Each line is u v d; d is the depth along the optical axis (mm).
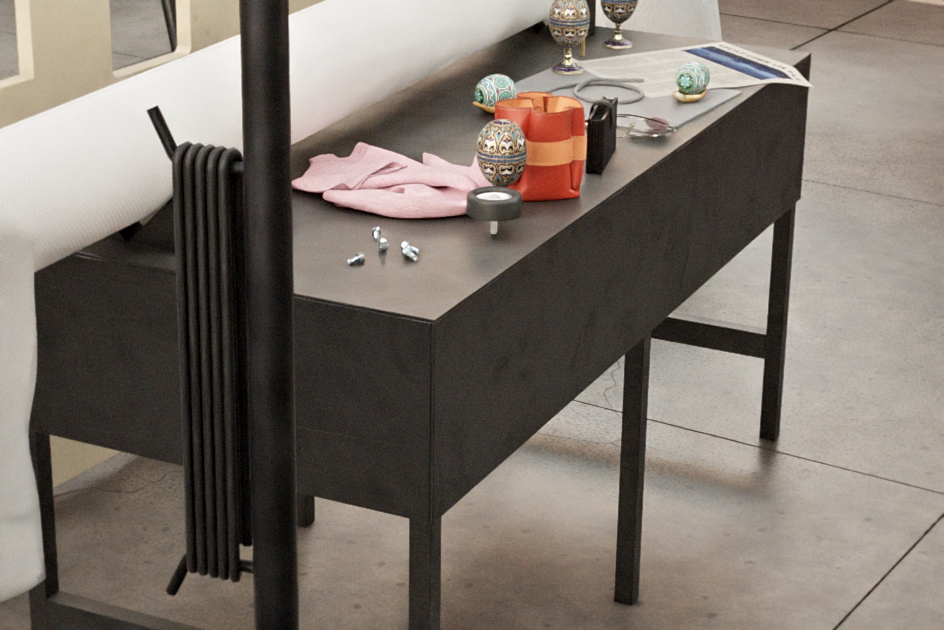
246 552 2919
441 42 2725
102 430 2314
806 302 3848
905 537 2990
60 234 2053
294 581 1338
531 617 2763
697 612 2782
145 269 2218
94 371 2293
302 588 2827
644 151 2620
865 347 3650
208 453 1317
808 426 3339
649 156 2601
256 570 1333
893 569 2901
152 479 3128
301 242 2289
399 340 2108
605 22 3959
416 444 2139
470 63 3006
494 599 2806
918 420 3367
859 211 4337
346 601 2796
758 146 2938
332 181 2436
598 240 2446
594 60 3029
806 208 4350
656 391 3459
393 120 2731
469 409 2196
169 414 2266
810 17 5922
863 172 4585
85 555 2904
